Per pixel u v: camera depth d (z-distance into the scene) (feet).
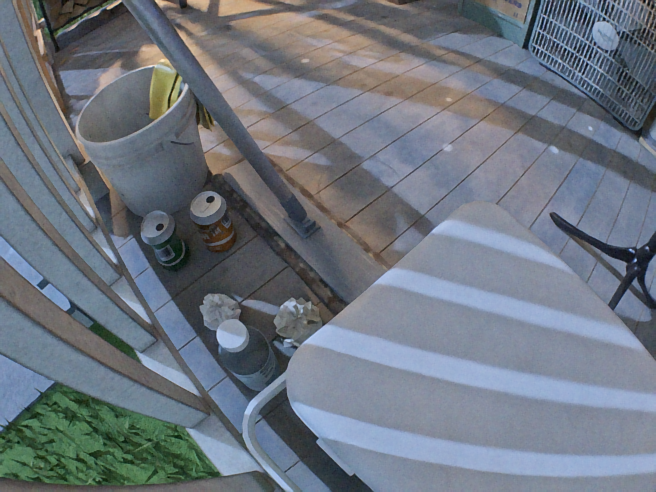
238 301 2.108
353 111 2.951
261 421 1.760
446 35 3.788
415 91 3.121
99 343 0.705
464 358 0.831
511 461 0.687
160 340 1.477
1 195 0.594
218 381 1.865
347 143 2.751
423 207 2.447
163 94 2.146
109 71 3.562
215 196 2.048
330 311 2.081
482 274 0.946
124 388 0.757
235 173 2.509
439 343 0.853
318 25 3.825
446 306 0.902
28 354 0.459
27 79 1.493
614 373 0.772
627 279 1.654
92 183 2.378
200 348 1.959
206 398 1.408
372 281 2.093
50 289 3.407
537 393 0.771
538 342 0.841
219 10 4.231
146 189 2.140
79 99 3.305
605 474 0.619
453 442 0.727
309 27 3.797
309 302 1.973
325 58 3.402
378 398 0.789
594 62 3.012
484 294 0.917
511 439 0.717
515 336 0.854
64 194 1.487
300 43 3.580
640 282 1.775
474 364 0.822
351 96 3.060
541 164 2.695
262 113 2.947
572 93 3.340
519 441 0.712
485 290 0.922
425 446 0.726
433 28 3.871
